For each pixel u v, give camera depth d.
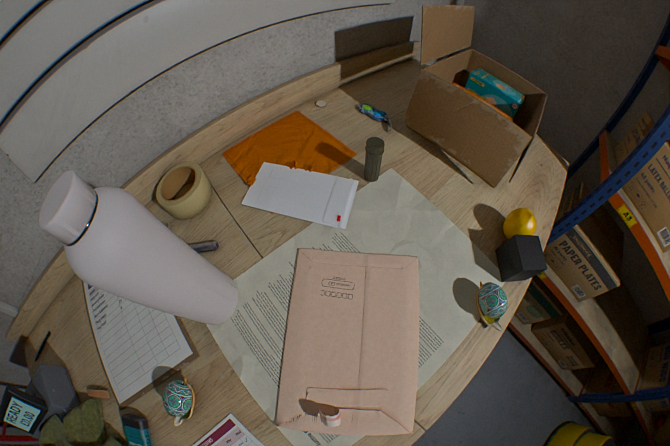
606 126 0.458
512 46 0.627
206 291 0.239
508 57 0.674
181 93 0.341
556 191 0.437
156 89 0.299
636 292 0.540
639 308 0.524
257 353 0.293
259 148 0.475
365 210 0.403
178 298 0.196
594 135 0.542
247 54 0.378
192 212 0.388
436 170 0.450
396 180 0.435
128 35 0.188
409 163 0.457
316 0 0.353
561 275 0.650
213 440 0.221
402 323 0.307
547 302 0.774
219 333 0.303
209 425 0.234
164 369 0.265
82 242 0.100
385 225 0.390
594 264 0.498
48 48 0.095
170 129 0.373
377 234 0.382
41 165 0.178
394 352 0.288
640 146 0.225
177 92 0.334
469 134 0.383
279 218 0.396
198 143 0.423
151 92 0.296
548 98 0.642
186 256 0.207
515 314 1.000
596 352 0.620
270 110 0.500
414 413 0.249
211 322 0.288
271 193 0.413
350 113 0.532
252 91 0.452
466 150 0.403
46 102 0.140
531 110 0.465
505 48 0.657
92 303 0.299
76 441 0.115
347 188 0.417
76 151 0.238
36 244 0.225
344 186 0.419
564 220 0.521
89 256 0.103
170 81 0.309
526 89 0.439
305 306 0.321
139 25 0.190
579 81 0.483
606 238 0.502
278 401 0.259
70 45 0.124
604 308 0.574
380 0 0.436
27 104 0.110
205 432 0.227
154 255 0.156
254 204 0.406
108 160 0.303
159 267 0.162
